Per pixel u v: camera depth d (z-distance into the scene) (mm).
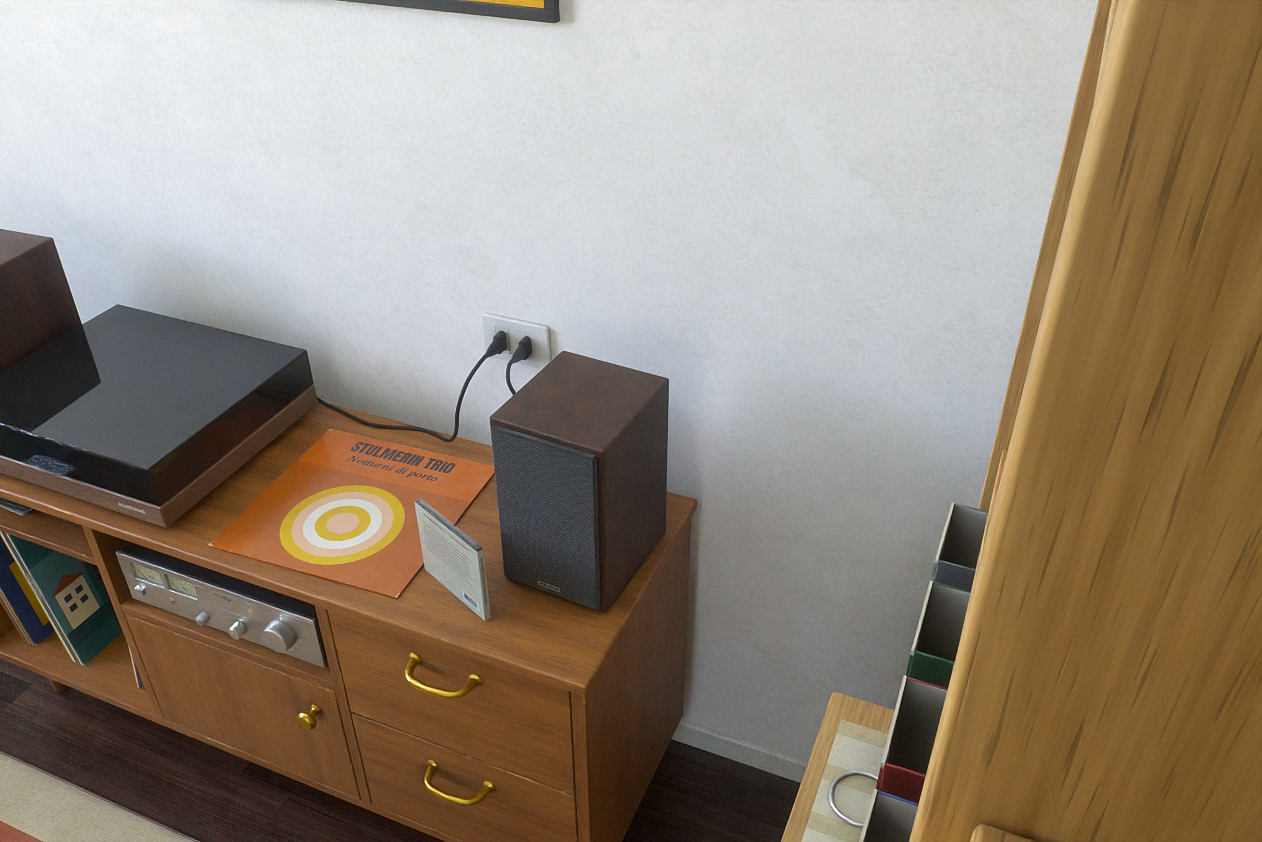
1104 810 145
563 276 1547
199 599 1598
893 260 1329
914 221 1292
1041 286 779
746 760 1953
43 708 2068
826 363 1448
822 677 1773
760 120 1302
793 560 1661
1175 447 114
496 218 1540
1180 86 95
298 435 1742
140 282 1937
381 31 1450
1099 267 107
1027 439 120
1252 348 105
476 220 1556
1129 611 127
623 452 1302
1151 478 117
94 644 1966
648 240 1457
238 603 1558
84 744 1996
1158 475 116
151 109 1698
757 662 1817
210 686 1709
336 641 1486
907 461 1479
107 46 1664
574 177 1451
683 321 1505
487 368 1704
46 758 1968
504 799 1531
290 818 1864
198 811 1875
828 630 1710
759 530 1656
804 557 1648
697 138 1348
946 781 155
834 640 1717
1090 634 131
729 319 1472
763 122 1302
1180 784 138
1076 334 111
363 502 1589
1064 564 127
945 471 1463
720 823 1857
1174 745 135
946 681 752
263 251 1767
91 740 2004
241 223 1753
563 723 1372
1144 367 110
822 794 1020
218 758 1971
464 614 1398
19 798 1887
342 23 1468
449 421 1805
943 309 1337
